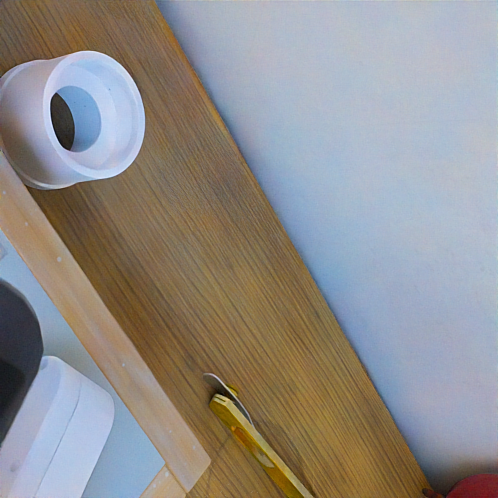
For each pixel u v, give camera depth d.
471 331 0.721
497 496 0.744
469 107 0.603
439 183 0.651
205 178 0.662
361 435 0.756
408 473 0.792
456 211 0.659
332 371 0.737
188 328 0.647
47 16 0.585
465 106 0.604
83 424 0.437
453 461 0.825
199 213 0.657
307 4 0.618
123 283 0.613
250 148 0.721
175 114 0.647
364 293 0.754
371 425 0.764
